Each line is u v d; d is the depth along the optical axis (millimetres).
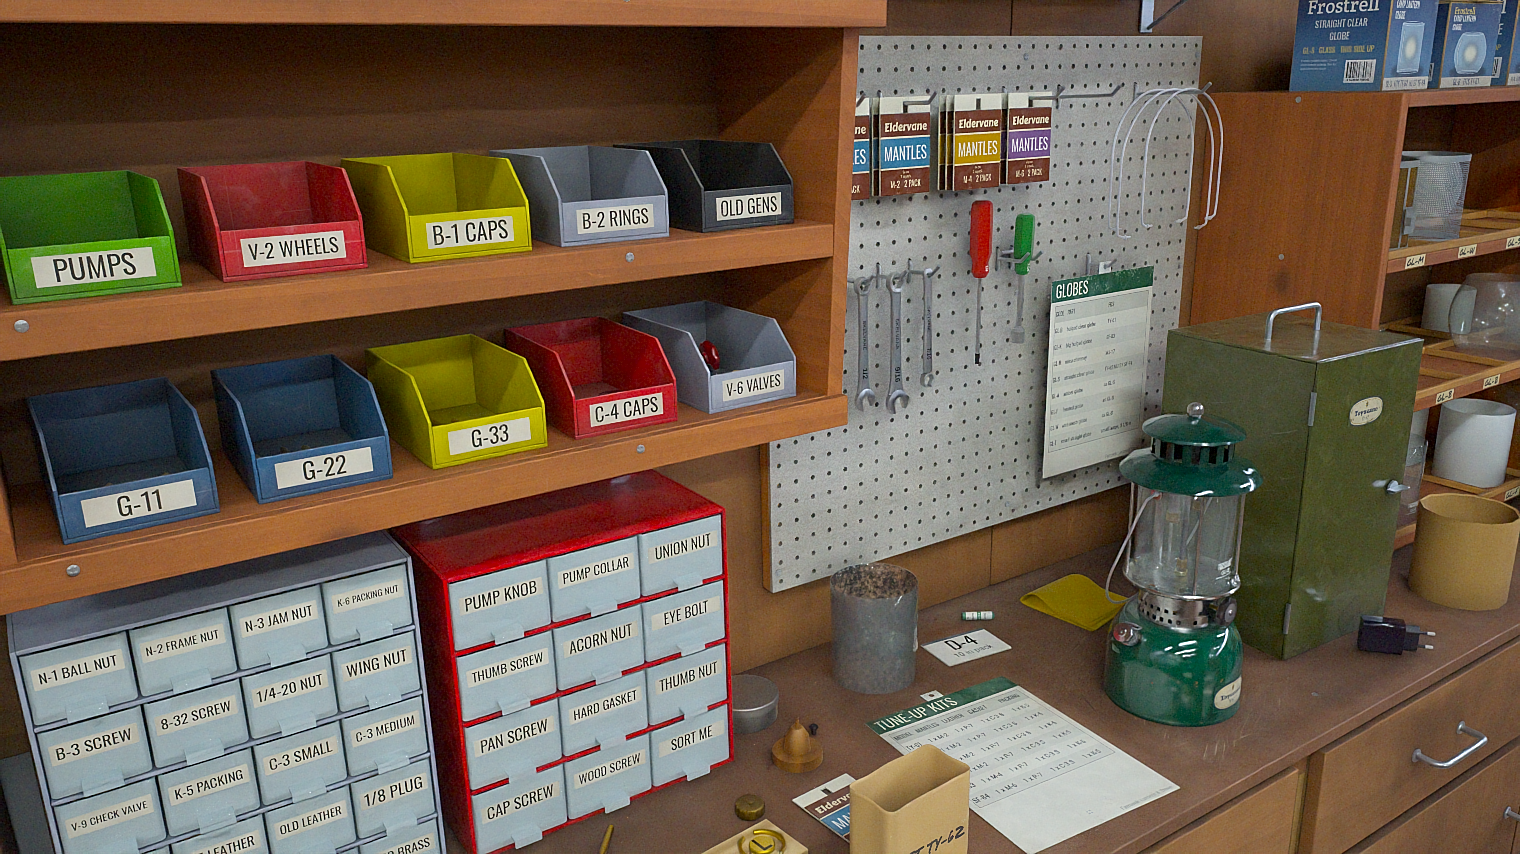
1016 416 1614
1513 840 1718
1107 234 1634
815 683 1439
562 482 1012
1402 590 1658
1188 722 1325
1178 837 1176
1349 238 1584
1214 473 1263
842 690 1421
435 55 1070
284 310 850
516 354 1049
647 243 1008
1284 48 1800
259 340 1041
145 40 939
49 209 918
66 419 958
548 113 1144
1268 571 1464
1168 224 1705
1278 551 1446
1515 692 1589
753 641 1467
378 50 1041
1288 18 1789
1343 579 1494
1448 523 1583
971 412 1562
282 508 894
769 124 1172
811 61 1096
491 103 1109
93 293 803
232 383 1025
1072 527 1777
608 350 1203
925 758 1092
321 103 1024
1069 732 1319
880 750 1294
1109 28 1574
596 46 1156
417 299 903
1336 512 1448
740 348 1239
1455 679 1467
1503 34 1728
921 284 1459
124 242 808
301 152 1024
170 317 808
